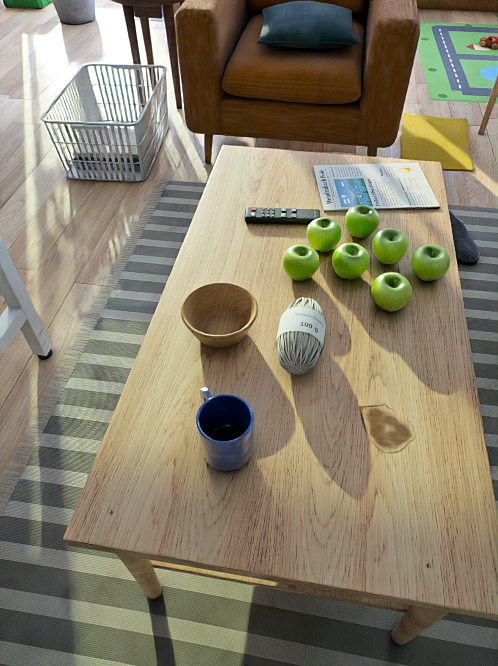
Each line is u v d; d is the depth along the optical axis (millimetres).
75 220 1902
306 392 851
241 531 697
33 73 2816
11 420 1321
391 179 1276
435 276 996
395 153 2218
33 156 2216
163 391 854
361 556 674
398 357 901
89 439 1276
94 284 1666
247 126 1966
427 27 3267
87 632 992
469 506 719
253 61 1824
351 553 677
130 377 874
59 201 1985
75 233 1849
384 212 1192
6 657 964
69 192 2027
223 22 1787
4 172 2130
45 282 1674
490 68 2822
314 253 1000
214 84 1853
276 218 1153
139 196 2006
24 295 1290
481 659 959
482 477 748
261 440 791
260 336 935
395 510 716
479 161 2172
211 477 750
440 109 2499
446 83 2692
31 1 3537
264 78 1813
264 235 1136
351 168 1312
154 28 3291
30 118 2456
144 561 863
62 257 1758
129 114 2479
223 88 1860
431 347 916
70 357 1461
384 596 644
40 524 1134
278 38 1778
